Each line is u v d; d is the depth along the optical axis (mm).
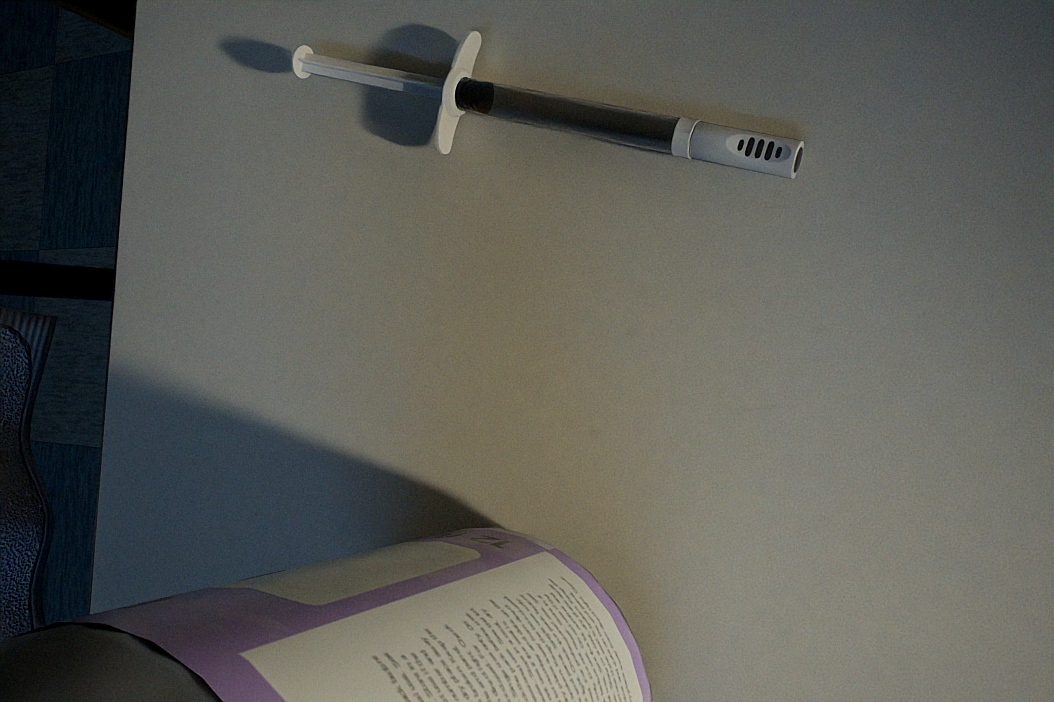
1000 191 147
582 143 182
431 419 194
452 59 198
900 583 150
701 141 163
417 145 201
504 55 192
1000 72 149
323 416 207
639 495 172
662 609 168
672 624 167
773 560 159
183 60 237
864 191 157
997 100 149
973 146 150
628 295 176
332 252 210
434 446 193
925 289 151
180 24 239
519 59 191
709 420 166
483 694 112
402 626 112
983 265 148
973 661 144
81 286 550
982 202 148
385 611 113
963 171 150
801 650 156
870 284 155
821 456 157
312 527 206
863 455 154
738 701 160
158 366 233
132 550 232
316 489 207
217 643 92
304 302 212
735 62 169
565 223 183
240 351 220
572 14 186
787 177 159
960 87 151
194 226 231
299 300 213
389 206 203
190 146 234
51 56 1436
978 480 146
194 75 235
